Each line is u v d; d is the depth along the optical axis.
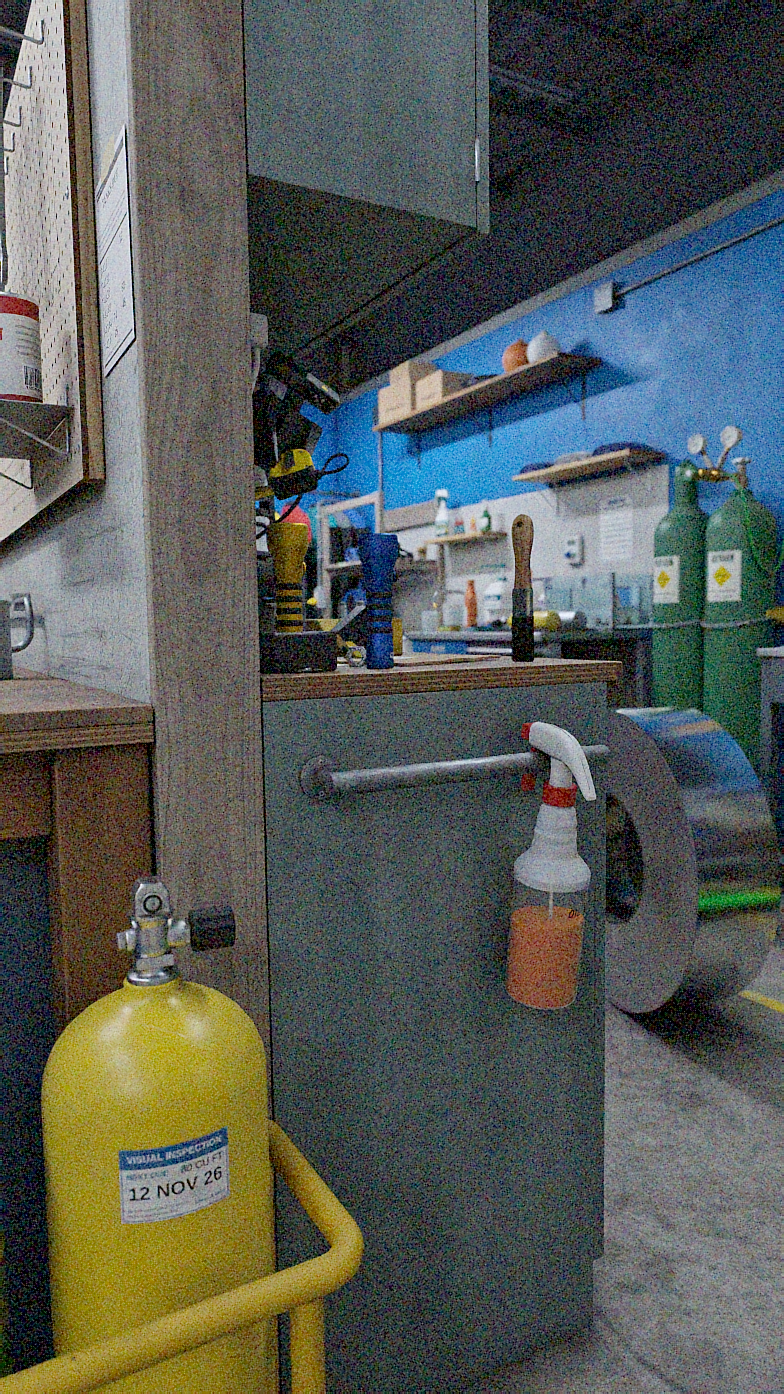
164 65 0.854
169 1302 0.698
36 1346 0.983
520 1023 1.143
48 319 1.151
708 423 3.509
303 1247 1.013
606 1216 1.462
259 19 0.897
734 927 1.943
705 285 3.486
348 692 0.994
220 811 0.930
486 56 1.027
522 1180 1.161
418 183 0.995
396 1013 1.052
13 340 1.025
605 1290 1.301
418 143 0.991
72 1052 0.719
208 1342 0.668
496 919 1.114
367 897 1.023
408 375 5.043
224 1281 0.721
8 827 0.870
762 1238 1.405
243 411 0.914
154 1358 0.645
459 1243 1.119
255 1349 0.754
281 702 0.957
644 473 3.808
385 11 0.962
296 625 1.053
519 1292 1.171
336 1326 1.041
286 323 1.355
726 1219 1.450
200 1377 0.713
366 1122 1.042
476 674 1.075
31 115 1.180
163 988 0.747
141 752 0.902
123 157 0.876
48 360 1.168
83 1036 0.727
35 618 1.572
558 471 4.020
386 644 1.089
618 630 3.660
